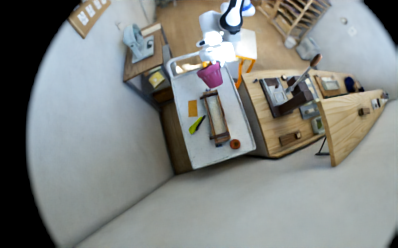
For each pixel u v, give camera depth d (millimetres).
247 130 856
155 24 743
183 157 1557
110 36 415
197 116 831
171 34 1691
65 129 186
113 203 382
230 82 874
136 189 626
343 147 286
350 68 1055
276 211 234
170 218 334
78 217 145
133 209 457
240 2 288
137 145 808
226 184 572
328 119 285
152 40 693
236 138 844
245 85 809
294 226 162
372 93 390
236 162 1143
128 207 480
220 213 311
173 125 1576
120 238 197
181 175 1353
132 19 688
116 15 368
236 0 279
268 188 373
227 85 870
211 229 241
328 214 139
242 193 408
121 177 522
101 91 442
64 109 174
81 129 287
